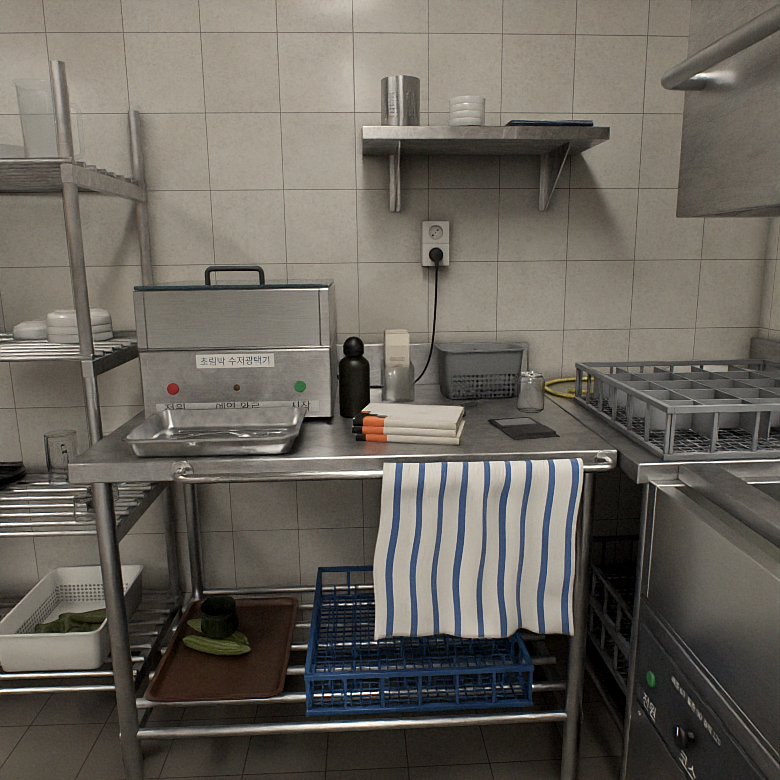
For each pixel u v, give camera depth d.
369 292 1.839
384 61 1.715
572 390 1.743
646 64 1.751
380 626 1.205
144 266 1.757
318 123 1.739
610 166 1.802
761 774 0.824
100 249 1.776
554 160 1.696
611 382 1.391
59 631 1.736
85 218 1.757
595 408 1.511
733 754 0.880
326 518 1.972
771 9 0.692
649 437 1.284
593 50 1.737
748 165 0.851
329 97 1.727
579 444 1.266
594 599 1.644
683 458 1.158
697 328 1.911
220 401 1.433
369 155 1.763
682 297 1.889
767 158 0.810
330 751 1.611
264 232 1.790
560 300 1.872
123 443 1.305
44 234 1.760
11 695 1.825
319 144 1.750
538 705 1.769
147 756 1.597
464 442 1.289
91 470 1.184
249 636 1.688
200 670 1.548
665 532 1.090
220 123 1.726
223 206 1.770
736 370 1.598
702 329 1.912
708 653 0.957
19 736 1.665
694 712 0.984
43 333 1.655
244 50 1.692
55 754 1.604
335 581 2.017
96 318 1.592
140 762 1.364
